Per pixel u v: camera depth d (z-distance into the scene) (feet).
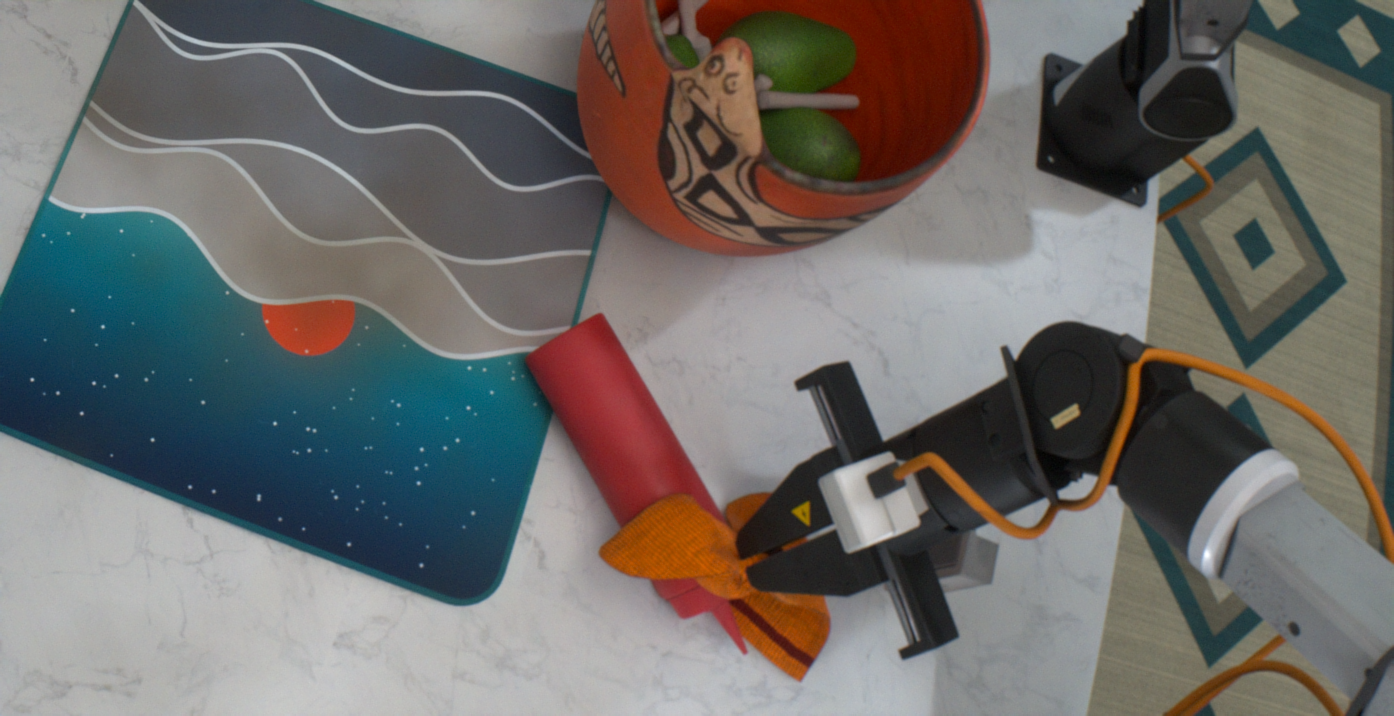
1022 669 2.392
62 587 2.539
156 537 2.575
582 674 2.445
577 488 2.591
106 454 2.629
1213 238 5.257
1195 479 1.549
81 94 2.953
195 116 2.914
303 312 2.737
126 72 2.958
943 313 2.706
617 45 2.409
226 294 2.756
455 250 2.783
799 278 2.750
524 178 2.843
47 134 2.917
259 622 2.505
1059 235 2.766
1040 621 2.429
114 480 2.621
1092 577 2.457
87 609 2.521
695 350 2.695
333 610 2.511
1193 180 5.372
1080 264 2.736
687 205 2.401
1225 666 4.503
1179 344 5.072
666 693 2.422
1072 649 2.400
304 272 2.771
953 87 2.367
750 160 2.203
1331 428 1.604
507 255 2.776
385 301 2.743
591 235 2.788
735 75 2.148
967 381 2.644
